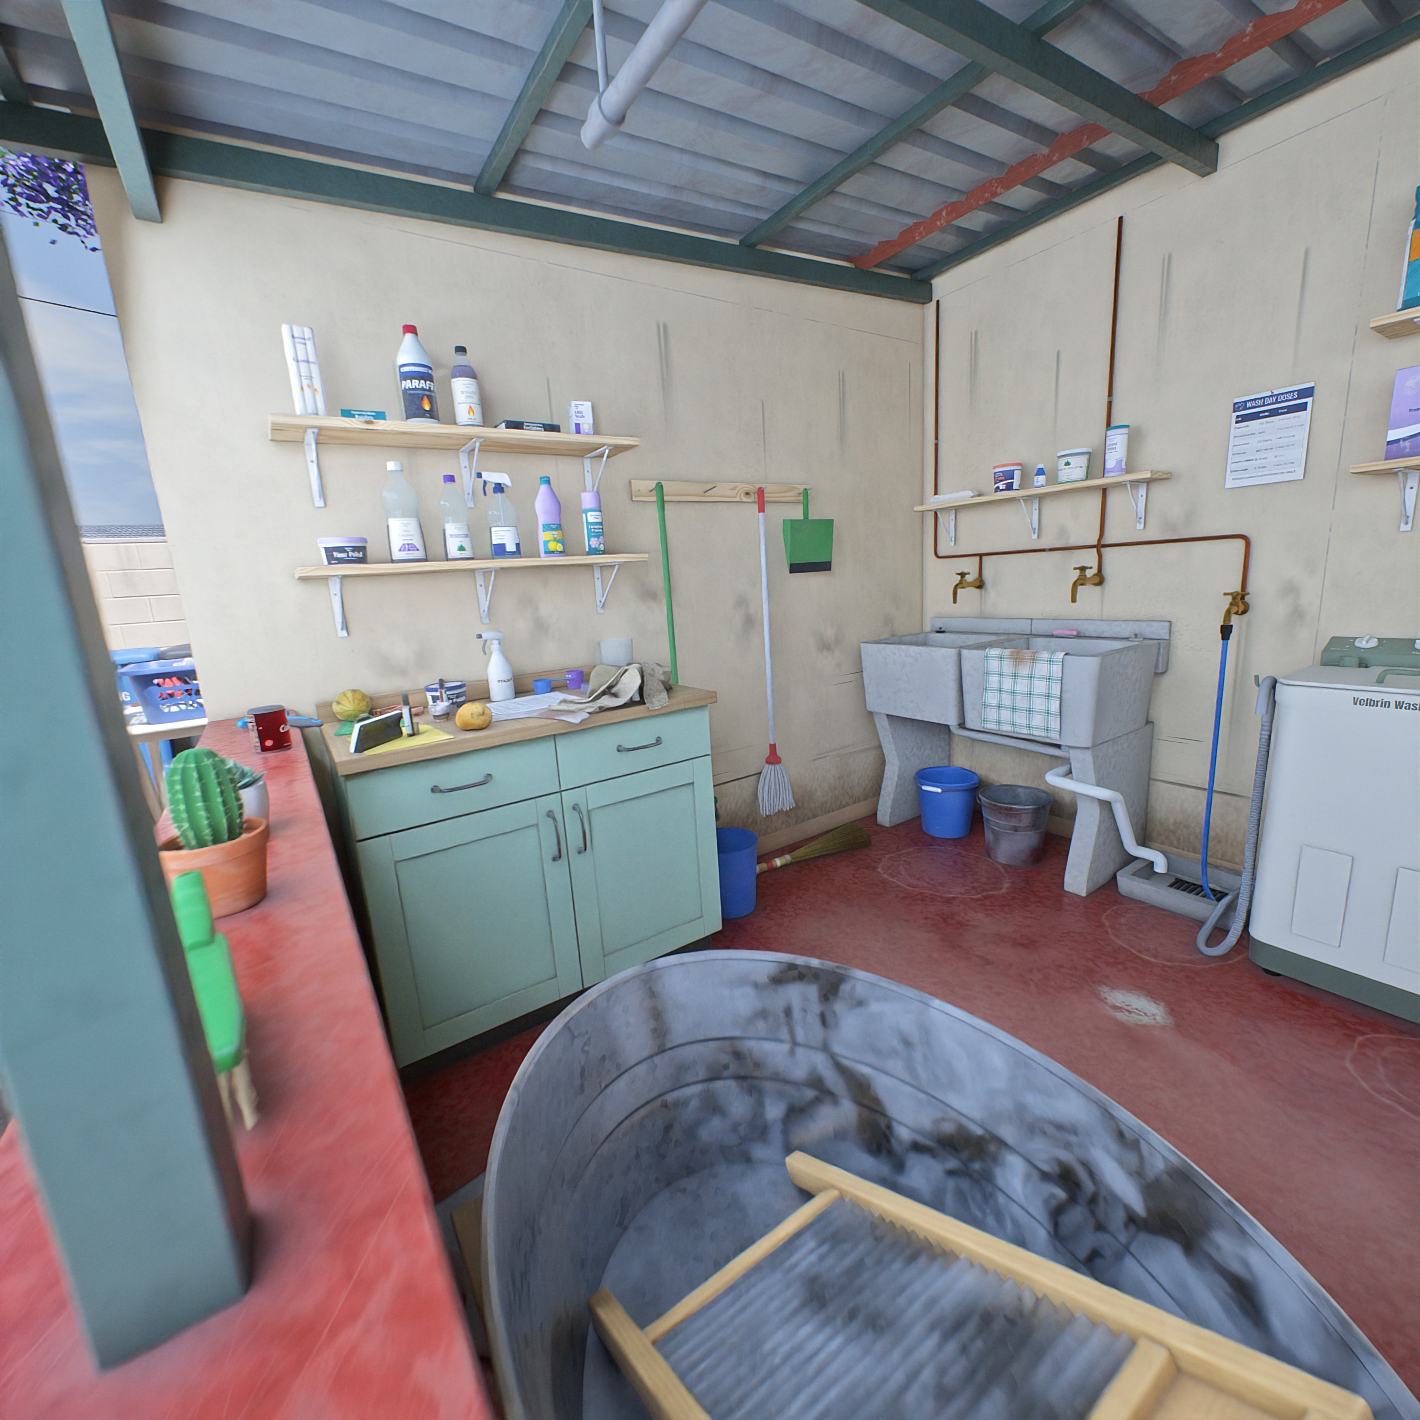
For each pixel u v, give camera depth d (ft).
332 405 5.803
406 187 5.775
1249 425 6.917
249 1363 0.827
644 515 7.679
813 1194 2.742
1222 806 7.714
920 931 7.232
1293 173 6.350
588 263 6.913
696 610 8.268
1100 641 8.208
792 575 9.089
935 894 8.015
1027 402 8.816
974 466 9.603
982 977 6.367
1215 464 7.233
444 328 6.224
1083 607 8.652
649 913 6.435
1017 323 8.754
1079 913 7.382
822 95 5.716
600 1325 2.190
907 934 7.190
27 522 0.685
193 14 4.228
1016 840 8.518
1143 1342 1.542
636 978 2.822
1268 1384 1.353
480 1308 2.435
